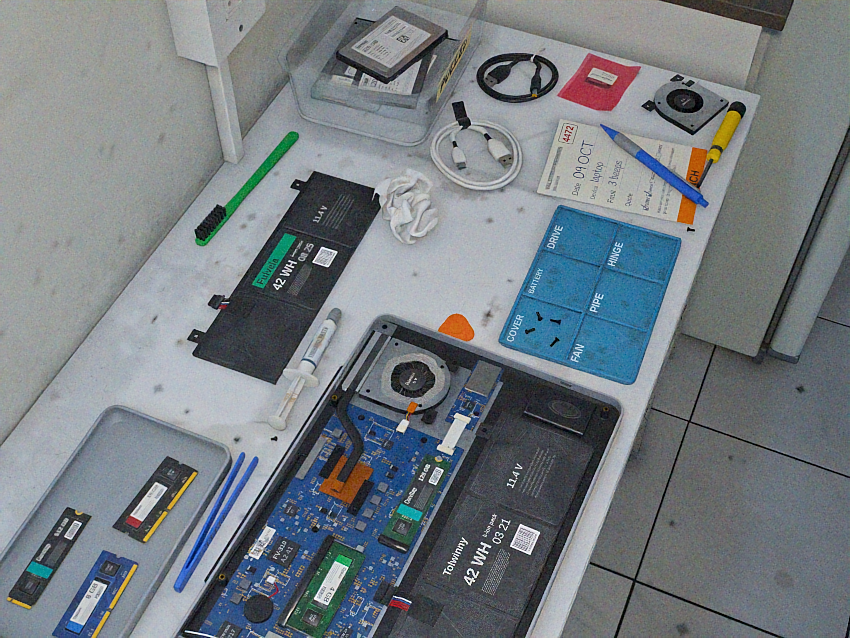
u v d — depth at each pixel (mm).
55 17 765
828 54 1344
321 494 827
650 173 1054
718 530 1647
